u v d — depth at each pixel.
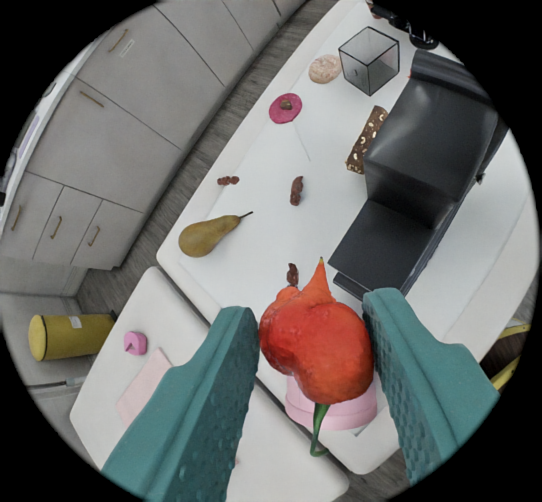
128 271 1.728
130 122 1.193
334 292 0.402
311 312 0.074
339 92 0.455
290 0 1.328
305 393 0.067
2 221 0.938
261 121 0.525
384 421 0.337
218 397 0.053
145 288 0.596
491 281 0.307
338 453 0.356
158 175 1.512
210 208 0.546
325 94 0.468
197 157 1.607
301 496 0.362
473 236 0.326
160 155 1.439
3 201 0.928
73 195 1.190
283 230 0.460
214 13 1.109
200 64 1.259
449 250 0.338
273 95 0.523
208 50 1.235
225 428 0.053
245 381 0.071
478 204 0.328
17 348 1.252
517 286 0.289
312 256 0.427
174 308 0.547
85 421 0.643
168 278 0.608
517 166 0.304
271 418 0.415
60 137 0.985
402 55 0.409
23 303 1.574
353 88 0.444
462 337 0.313
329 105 0.460
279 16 1.371
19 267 1.514
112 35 0.859
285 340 0.072
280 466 0.388
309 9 1.431
